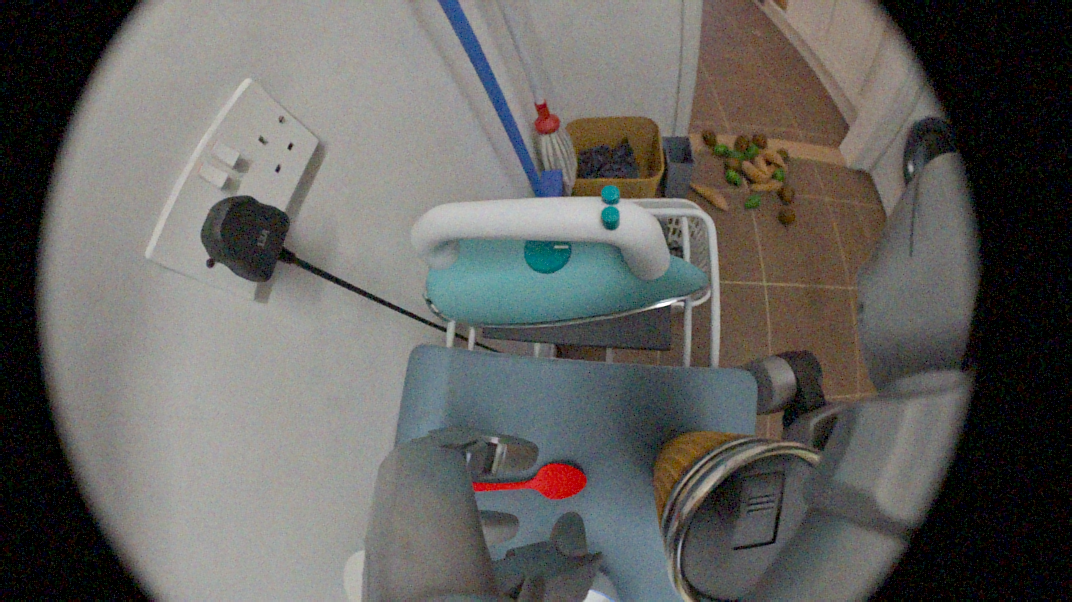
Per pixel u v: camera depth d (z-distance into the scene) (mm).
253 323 179
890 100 477
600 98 1097
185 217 121
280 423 195
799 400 318
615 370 274
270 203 180
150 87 78
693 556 88
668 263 228
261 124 160
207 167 127
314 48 190
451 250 278
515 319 304
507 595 90
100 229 71
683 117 1069
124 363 88
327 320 247
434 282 289
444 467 108
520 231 205
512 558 92
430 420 317
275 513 173
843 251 862
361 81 251
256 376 180
